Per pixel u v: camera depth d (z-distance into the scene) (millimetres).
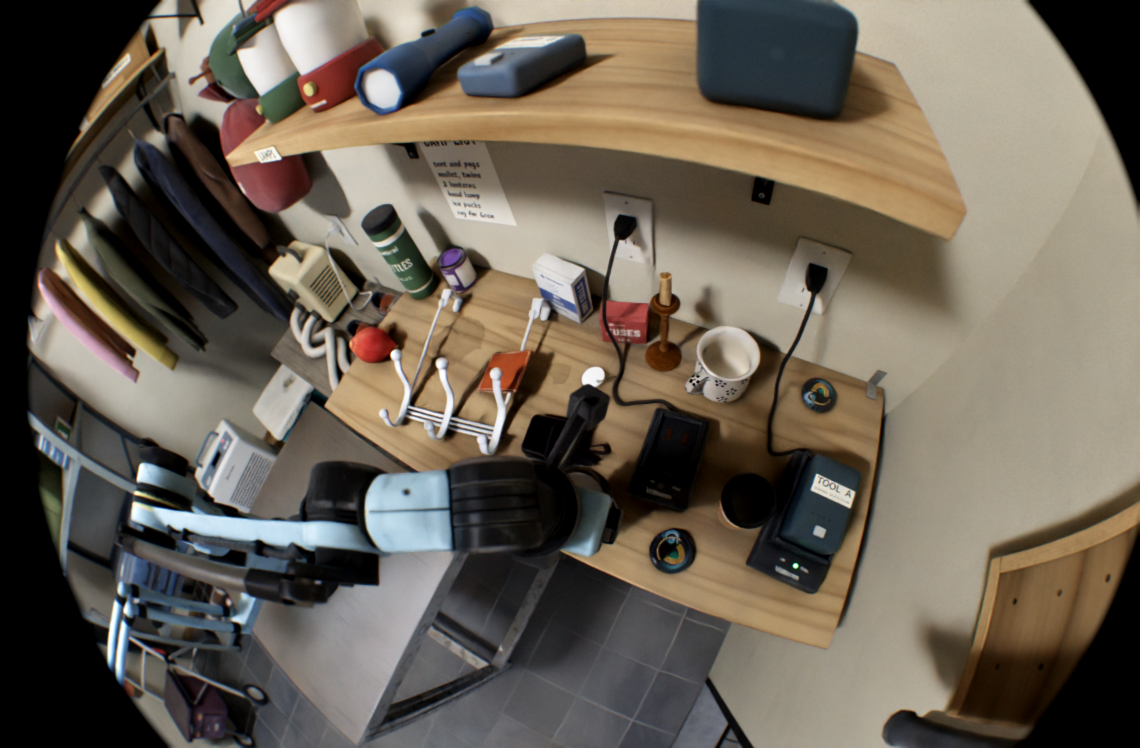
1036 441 205
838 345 532
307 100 265
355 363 719
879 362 512
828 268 423
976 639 166
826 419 539
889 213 131
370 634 480
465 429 613
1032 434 213
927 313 395
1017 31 90
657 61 195
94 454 658
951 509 318
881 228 347
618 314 611
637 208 491
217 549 306
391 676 445
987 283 306
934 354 437
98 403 685
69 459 405
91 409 635
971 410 337
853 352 526
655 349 626
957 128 211
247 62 247
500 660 989
